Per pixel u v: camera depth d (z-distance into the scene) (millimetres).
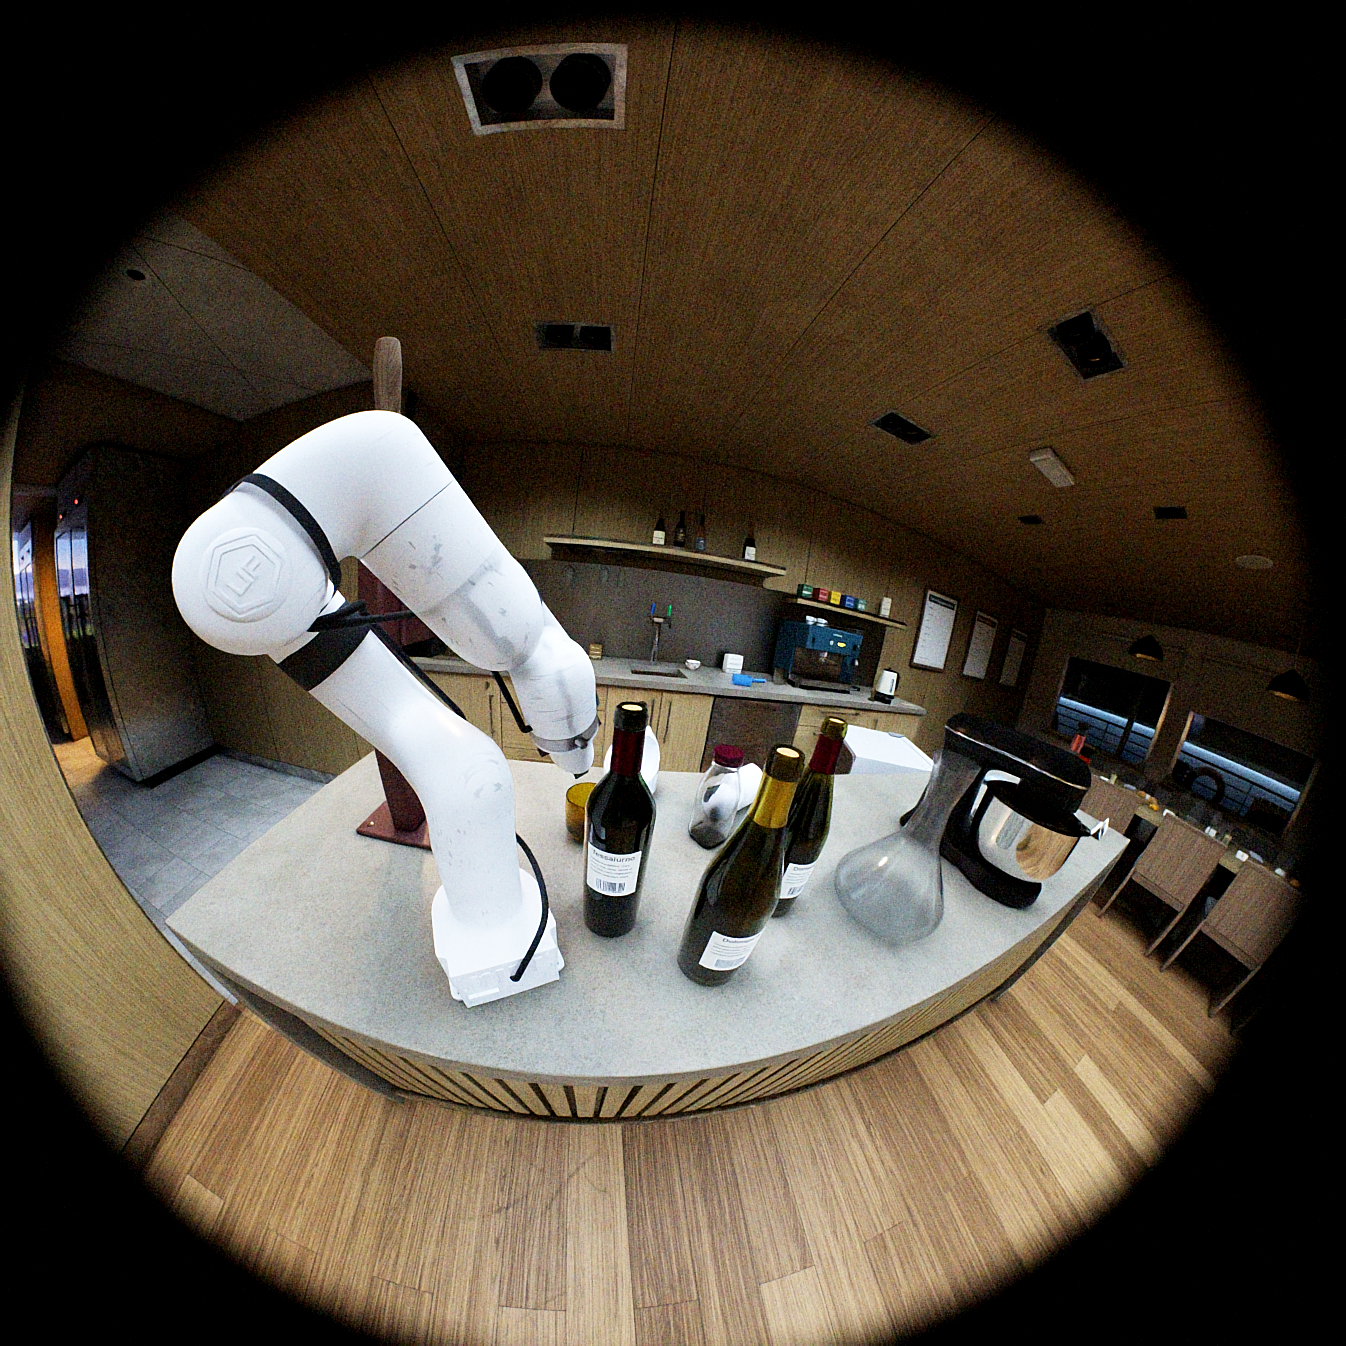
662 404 1324
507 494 1910
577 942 329
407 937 279
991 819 384
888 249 261
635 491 1978
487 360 945
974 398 617
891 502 1816
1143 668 1232
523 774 688
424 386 1051
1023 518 1183
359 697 227
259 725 1497
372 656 232
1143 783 965
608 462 1899
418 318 615
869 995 249
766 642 2363
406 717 254
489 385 1137
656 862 482
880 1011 226
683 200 276
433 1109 412
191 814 937
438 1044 179
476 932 250
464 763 210
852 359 722
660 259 477
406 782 417
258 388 674
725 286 551
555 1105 369
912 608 2365
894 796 722
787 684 2101
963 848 444
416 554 145
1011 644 2557
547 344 897
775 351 806
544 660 263
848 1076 514
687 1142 432
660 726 1815
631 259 482
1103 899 821
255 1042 325
